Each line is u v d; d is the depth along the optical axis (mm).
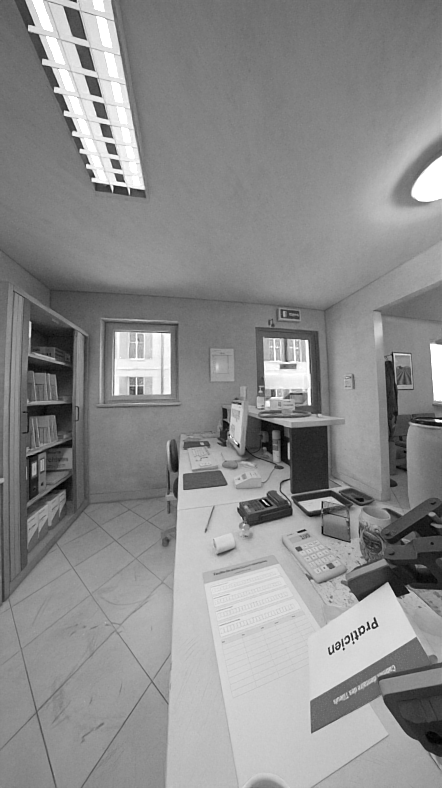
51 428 1544
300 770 200
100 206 1123
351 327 2240
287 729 229
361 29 554
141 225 1270
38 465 1383
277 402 1341
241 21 542
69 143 821
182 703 253
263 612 367
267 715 240
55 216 1172
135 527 1609
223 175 978
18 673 717
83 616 927
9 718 607
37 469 1372
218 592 409
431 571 120
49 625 885
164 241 1418
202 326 2308
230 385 2345
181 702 253
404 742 215
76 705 640
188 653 307
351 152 875
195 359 2274
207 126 784
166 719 612
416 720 76
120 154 833
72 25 526
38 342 1808
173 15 530
